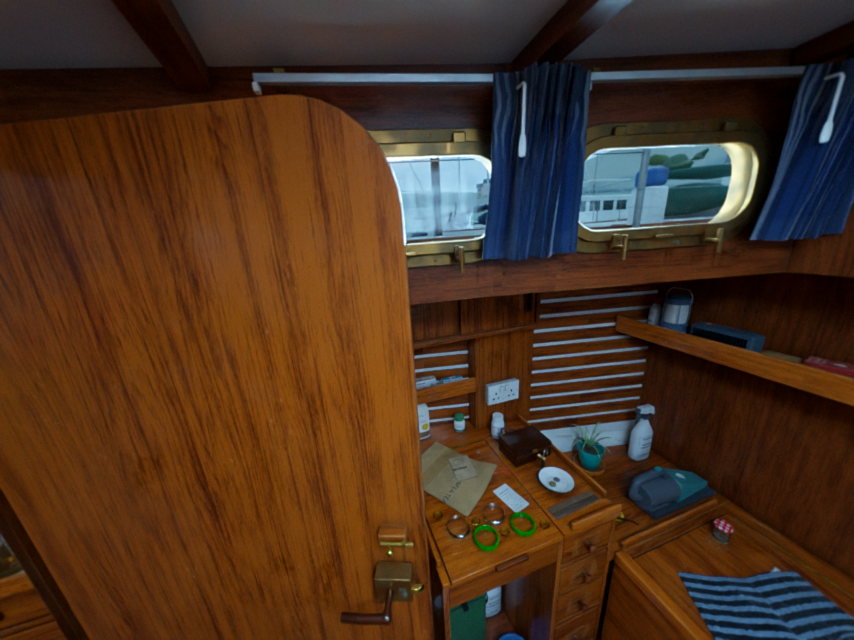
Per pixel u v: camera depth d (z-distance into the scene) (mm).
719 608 846
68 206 421
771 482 1045
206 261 431
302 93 518
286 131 374
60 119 388
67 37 407
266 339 461
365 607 629
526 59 515
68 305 467
